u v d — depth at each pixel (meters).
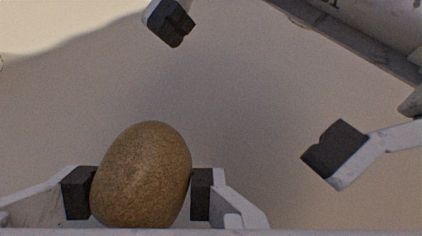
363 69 0.347
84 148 0.208
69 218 0.087
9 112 0.218
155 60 0.292
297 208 0.203
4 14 0.303
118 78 0.265
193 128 0.238
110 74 0.267
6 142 0.201
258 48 0.340
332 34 0.088
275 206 0.201
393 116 0.293
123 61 0.283
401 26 0.059
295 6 0.095
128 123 0.230
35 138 0.207
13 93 0.232
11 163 0.191
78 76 0.258
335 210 0.207
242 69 0.306
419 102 0.062
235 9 0.401
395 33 0.073
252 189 0.207
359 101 0.301
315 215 0.201
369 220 0.206
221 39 0.341
